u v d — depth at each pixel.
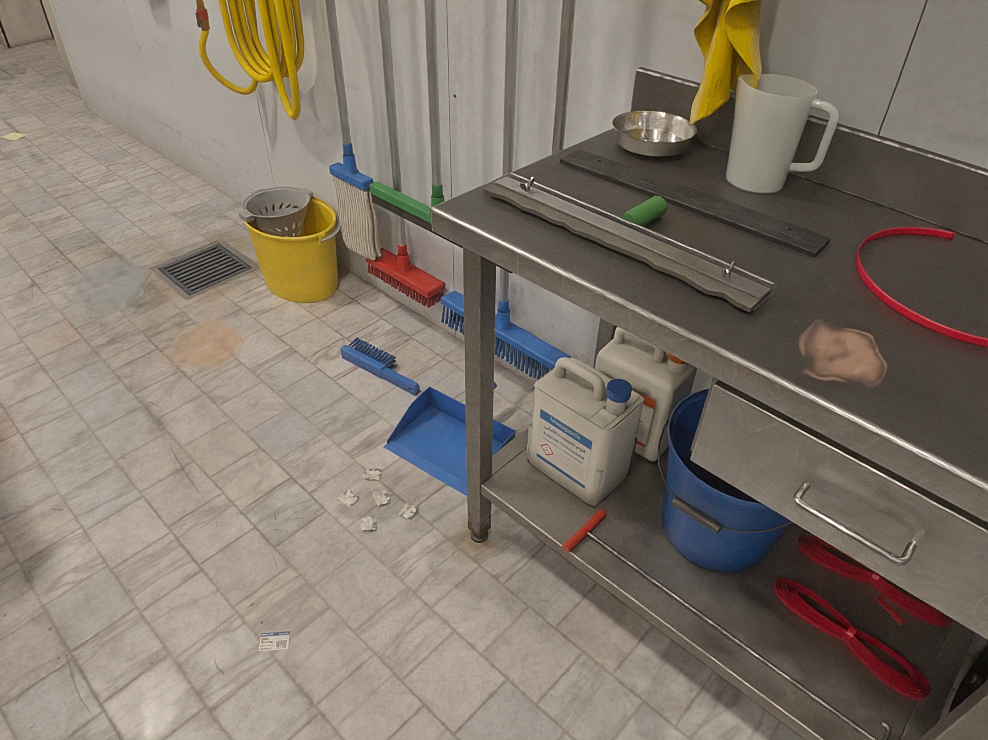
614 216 0.951
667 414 1.366
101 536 1.542
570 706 1.277
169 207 2.785
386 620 1.406
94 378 1.962
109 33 2.954
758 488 0.856
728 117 1.159
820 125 1.057
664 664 1.343
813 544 1.308
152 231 2.630
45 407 1.864
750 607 1.202
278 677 1.305
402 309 2.254
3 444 1.752
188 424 1.827
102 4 2.858
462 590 1.464
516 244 0.927
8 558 1.486
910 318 0.812
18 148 3.266
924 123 0.970
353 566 1.503
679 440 1.292
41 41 4.809
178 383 1.953
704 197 1.035
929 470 0.645
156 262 2.455
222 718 1.241
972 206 0.958
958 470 0.627
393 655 1.347
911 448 0.650
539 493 1.395
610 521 1.344
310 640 1.367
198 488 1.660
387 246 2.171
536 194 1.007
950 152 0.964
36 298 2.270
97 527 1.561
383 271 2.091
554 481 1.420
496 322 1.845
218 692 1.278
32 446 1.750
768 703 1.077
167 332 2.136
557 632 1.393
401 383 1.935
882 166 1.021
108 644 1.342
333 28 1.682
